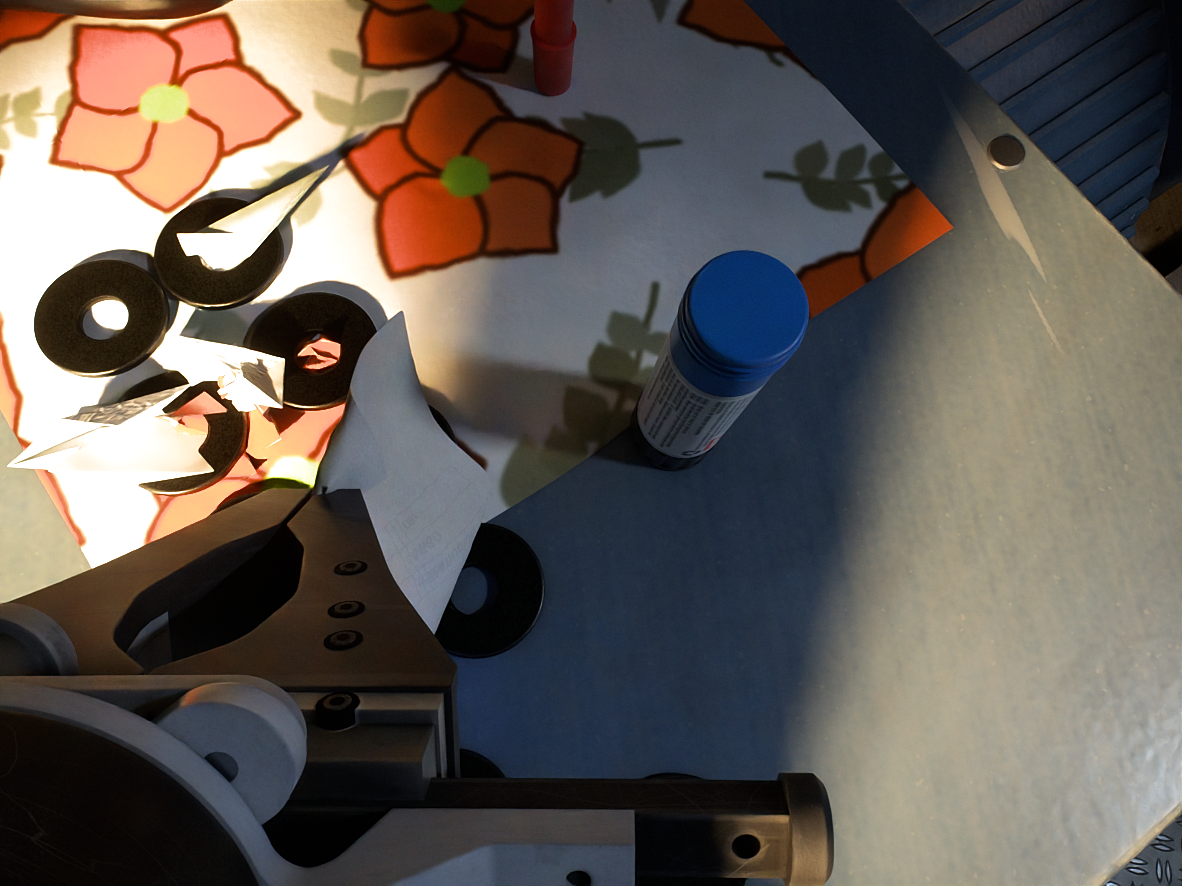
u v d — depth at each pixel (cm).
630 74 31.9
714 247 30.0
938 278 30.3
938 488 28.1
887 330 29.6
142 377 27.5
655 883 24.0
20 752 9.0
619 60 32.0
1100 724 26.2
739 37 32.7
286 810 11.5
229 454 26.6
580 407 28.1
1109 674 26.7
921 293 30.1
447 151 30.5
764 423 28.4
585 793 11.8
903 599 27.0
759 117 31.7
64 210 29.0
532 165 30.6
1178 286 113.0
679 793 11.8
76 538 25.9
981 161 31.8
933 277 30.3
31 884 7.9
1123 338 30.0
